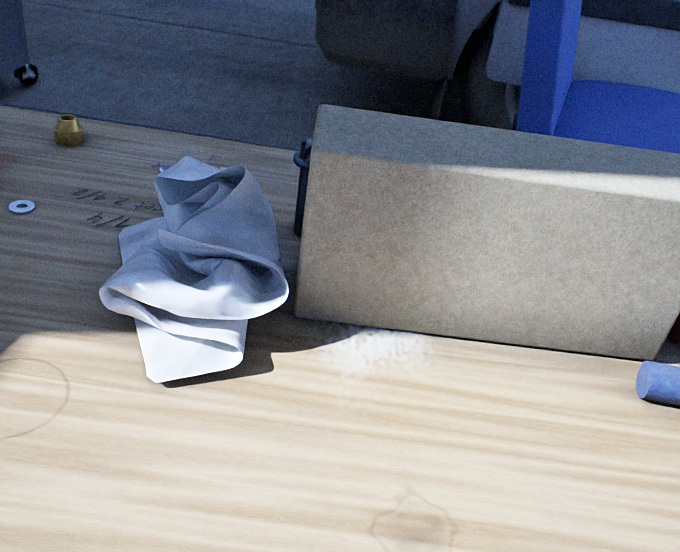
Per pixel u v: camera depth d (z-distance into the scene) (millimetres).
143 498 309
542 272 398
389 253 394
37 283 419
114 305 388
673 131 1453
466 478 343
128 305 387
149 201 512
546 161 384
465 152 379
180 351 377
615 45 1849
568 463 360
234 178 461
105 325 397
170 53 2879
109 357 377
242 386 373
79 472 316
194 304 374
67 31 2927
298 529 307
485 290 407
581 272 397
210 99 2547
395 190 370
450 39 2066
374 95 2803
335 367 395
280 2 3736
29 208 481
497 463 353
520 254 392
